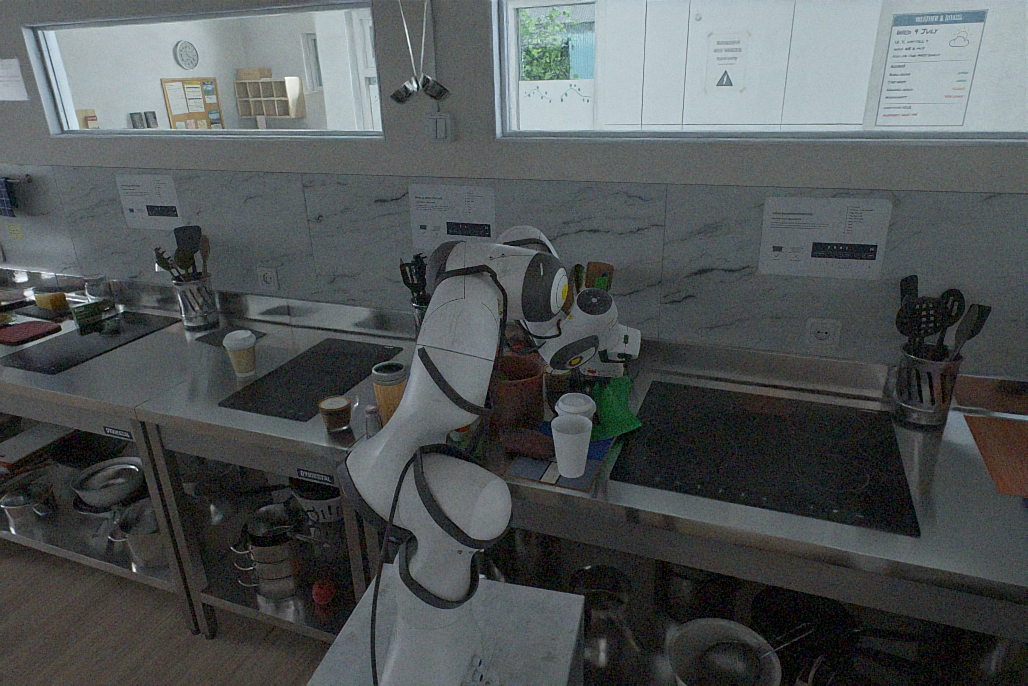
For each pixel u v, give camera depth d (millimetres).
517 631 1122
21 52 2518
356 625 1145
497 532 860
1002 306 1630
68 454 2872
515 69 4448
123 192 2571
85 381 2063
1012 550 1239
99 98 6069
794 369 1847
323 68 4852
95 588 2458
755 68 3721
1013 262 1589
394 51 1976
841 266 1729
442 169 2056
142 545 2200
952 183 1585
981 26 3406
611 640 1902
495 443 1647
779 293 1812
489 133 1959
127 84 6307
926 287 1676
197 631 2235
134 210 2584
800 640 1844
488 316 904
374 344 2256
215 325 2492
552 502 1466
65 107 2637
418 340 918
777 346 1865
